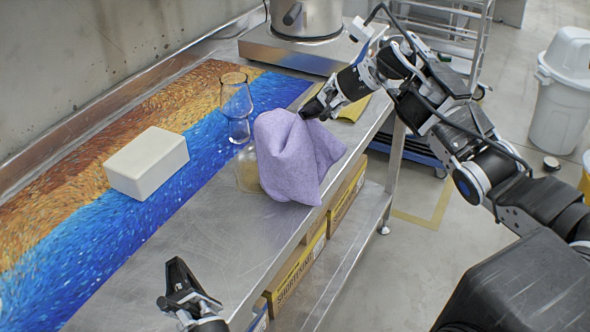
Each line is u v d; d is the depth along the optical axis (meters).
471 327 0.286
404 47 0.577
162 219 0.806
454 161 0.543
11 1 0.756
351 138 1.001
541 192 0.444
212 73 1.277
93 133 1.046
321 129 0.750
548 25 4.226
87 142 1.014
